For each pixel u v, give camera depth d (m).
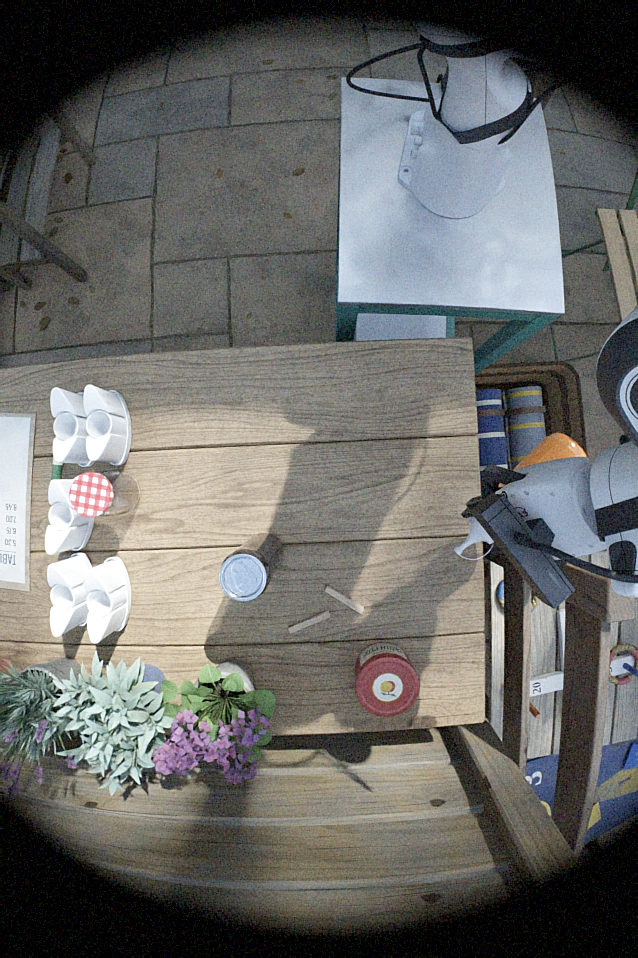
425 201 0.635
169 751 0.470
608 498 0.307
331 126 1.475
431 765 0.737
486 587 1.474
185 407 0.672
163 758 0.458
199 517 0.672
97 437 0.610
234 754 0.497
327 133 1.475
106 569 0.622
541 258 0.645
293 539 0.672
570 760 0.572
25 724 0.520
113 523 0.672
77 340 1.475
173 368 0.672
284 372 0.672
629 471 0.291
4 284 1.433
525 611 0.757
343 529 0.672
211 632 0.672
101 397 0.596
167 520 0.672
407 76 1.475
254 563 0.504
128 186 1.476
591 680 0.533
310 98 1.475
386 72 1.475
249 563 0.504
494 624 1.052
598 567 0.296
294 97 1.475
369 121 0.645
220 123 1.474
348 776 0.711
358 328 1.153
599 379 0.262
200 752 0.494
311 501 0.672
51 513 0.614
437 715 0.672
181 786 0.686
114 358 0.672
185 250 1.474
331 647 0.672
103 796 0.643
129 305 1.476
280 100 1.475
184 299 1.475
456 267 0.645
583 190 1.475
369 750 0.786
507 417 1.398
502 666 1.052
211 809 0.630
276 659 0.672
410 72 1.476
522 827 0.499
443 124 0.492
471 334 1.479
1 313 1.475
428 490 0.672
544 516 0.388
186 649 0.672
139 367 0.672
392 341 0.672
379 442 0.672
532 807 0.535
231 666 0.627
